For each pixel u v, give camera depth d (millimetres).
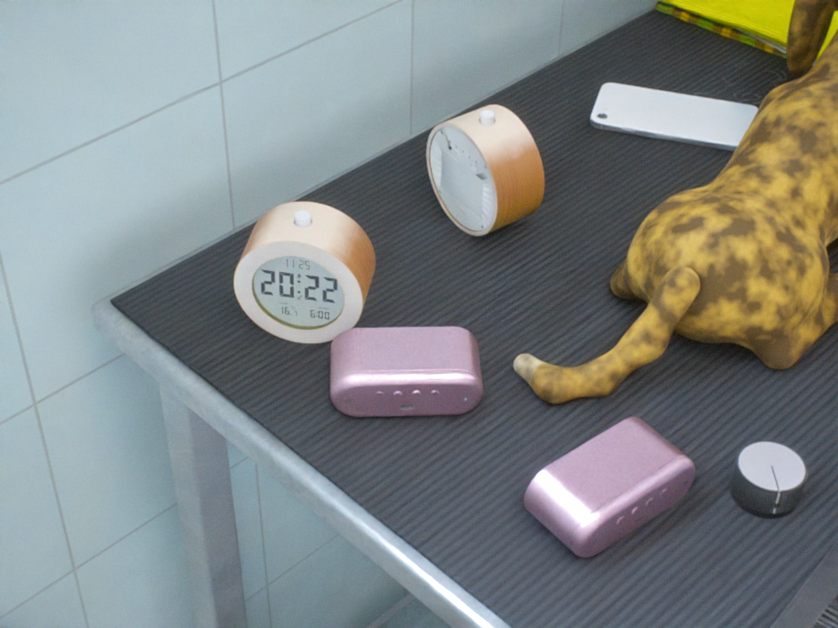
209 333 964
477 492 854
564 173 1117
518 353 952
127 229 1023
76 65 916
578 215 1074
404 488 856
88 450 1113
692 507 847
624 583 802
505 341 961
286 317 952
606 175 1115
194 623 1350
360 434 891
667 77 1231
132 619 1271
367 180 1106
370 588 1577
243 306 945
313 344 957
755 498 832
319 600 1506
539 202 1031
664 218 944
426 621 1493
